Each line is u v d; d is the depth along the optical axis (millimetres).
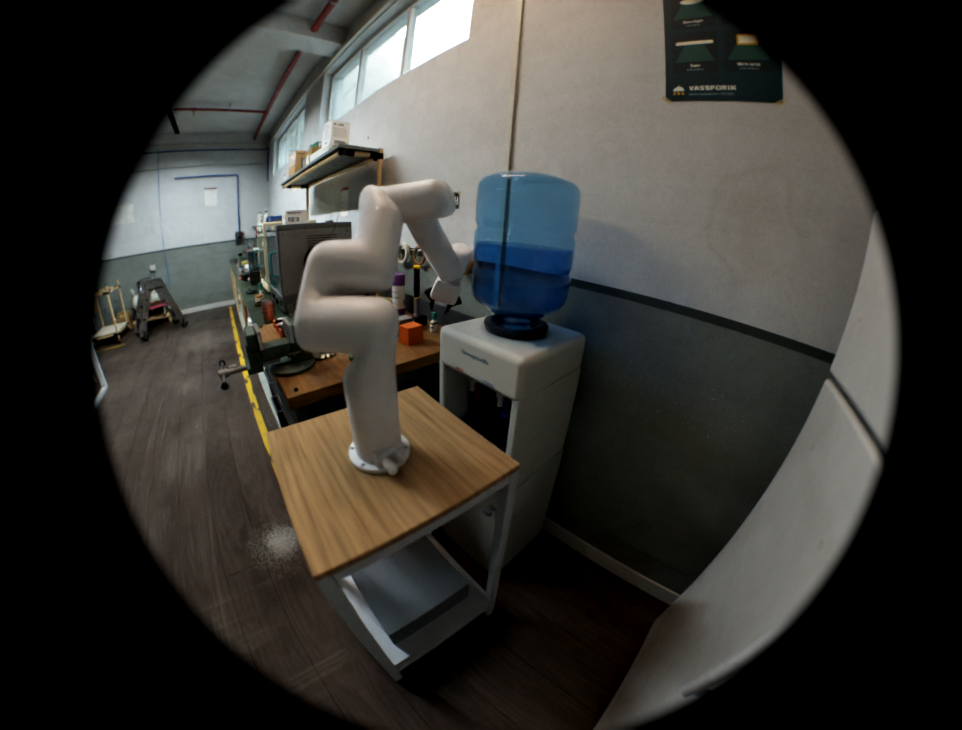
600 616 874
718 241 621
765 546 387
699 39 469
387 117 1386
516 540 1049
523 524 1036
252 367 738
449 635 711
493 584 759
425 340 1177
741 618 312
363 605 744
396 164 1412
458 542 1141
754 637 245
